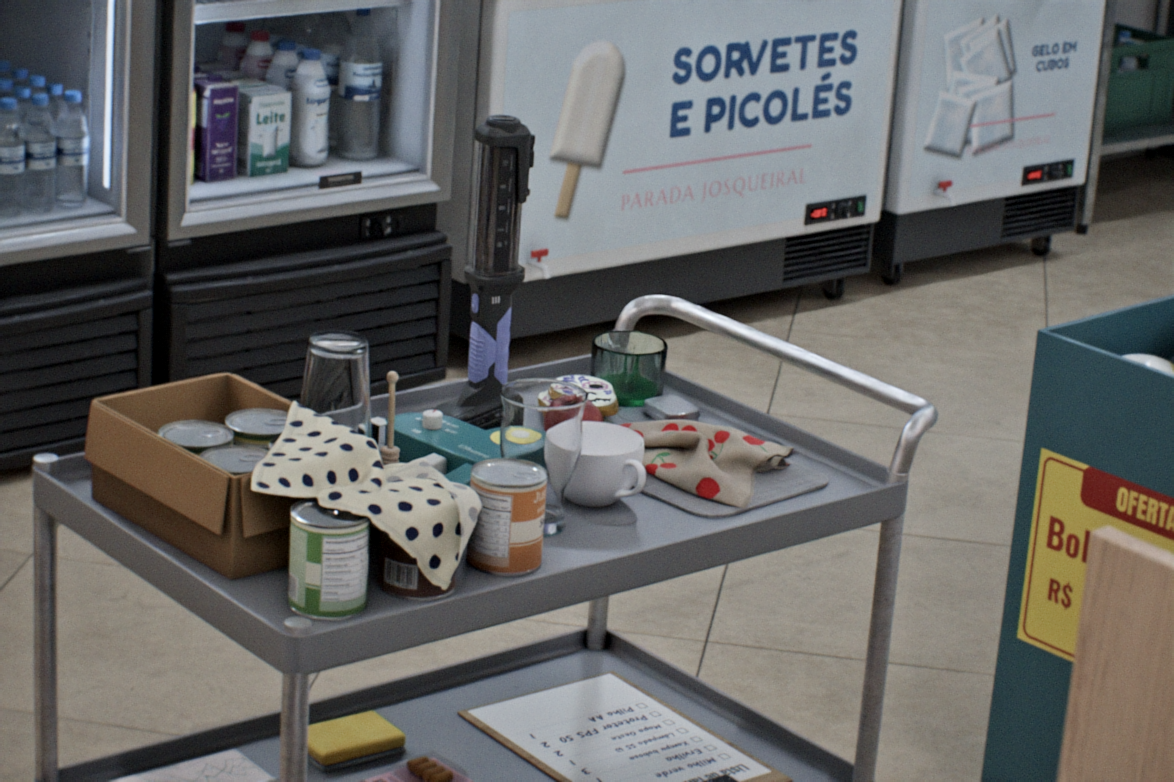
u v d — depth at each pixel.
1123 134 7.476
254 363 5.411
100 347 5.174
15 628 4.493
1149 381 3.838
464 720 3.158
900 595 4.910
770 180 6.282
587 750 3.096
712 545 2.758
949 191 6.728
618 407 3.160
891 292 6.720
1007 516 5.321
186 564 2.632
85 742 4.122
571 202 5.907
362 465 2.665
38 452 5.121
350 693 3.155
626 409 3.155
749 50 6.131
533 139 2.975
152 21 5.095
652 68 5.956
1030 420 4.009
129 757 2.970
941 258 7.044
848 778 3.074
